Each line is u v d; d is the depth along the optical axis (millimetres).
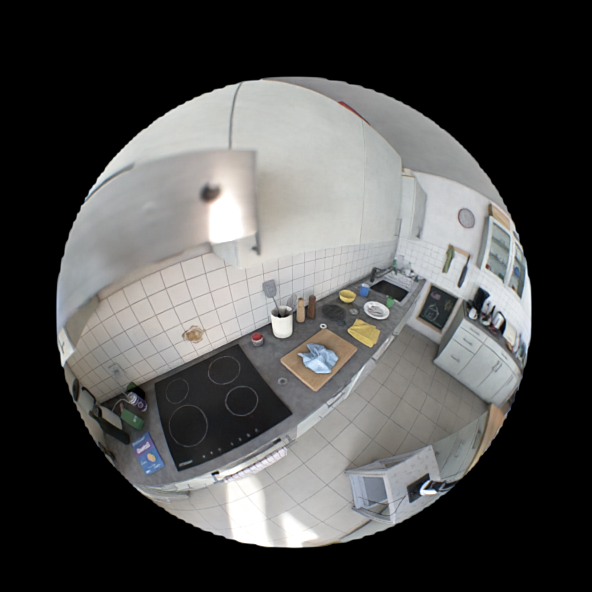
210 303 732
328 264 1169
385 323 1045
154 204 121
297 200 399
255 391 661
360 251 1380
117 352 443
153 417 456
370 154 442
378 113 311
